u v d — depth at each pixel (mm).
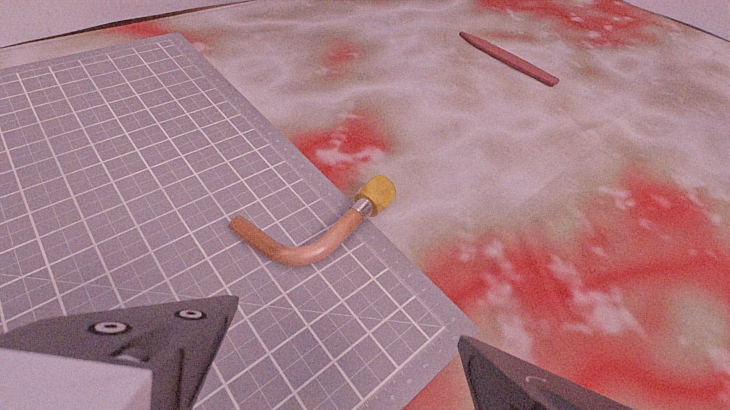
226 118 327
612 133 375
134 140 297
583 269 259
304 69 399
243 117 330
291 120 338
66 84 337
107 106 322
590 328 229
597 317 235
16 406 53
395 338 211
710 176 344
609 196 312
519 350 216
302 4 511
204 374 103
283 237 249
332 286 229
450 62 441
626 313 239
